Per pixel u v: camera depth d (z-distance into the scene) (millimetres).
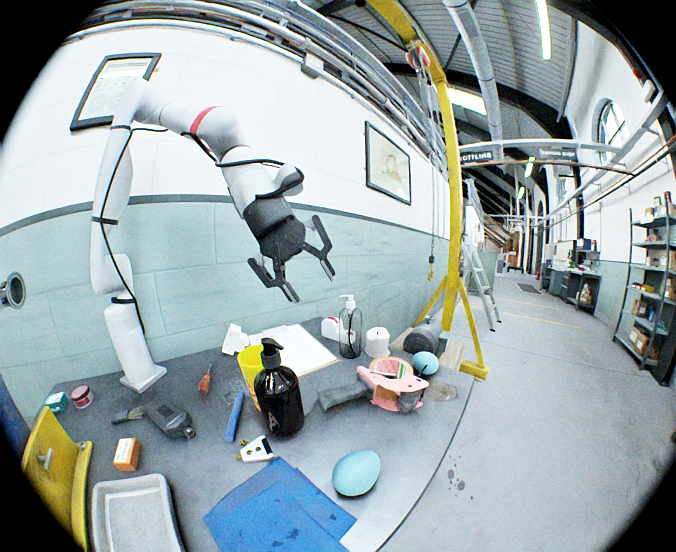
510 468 405
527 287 4322
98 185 135
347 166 921
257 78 456
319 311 938
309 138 719
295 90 593
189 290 498
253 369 273
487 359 1314
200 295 528
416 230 1661
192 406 271
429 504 381
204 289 536
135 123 221
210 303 557
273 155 624
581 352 962
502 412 747
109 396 182
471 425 730
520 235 7634
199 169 444
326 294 956
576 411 471
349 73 786
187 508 82
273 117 572
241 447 214
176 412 217
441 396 339
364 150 996
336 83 712
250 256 646
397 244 1420
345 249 1009
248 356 328
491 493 334
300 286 833
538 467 330
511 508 225
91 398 136
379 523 114
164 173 362
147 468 104
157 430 181
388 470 194
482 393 948
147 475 84
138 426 165
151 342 404
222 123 181
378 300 1329
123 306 245
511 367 1132
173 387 305
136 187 306
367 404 338
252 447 212
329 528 108
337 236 952
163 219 399
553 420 522
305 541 87
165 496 73
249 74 426
